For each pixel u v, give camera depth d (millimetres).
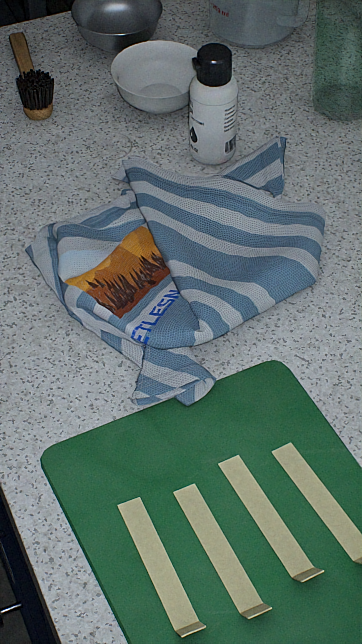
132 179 1035
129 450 847
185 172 1072
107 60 1198
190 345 895
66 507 813
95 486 825
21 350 919
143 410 873
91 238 984
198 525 802
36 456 847
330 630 747
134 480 828
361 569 778
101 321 927
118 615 754
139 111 1137
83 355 915
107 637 747
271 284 933
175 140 1105
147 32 1180
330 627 748
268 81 1172
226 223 999
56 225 985
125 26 1235
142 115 1132
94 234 993
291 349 919
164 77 1163
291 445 849
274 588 768
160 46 1153
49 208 1037
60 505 816
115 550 788
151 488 824
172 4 1272
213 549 788
